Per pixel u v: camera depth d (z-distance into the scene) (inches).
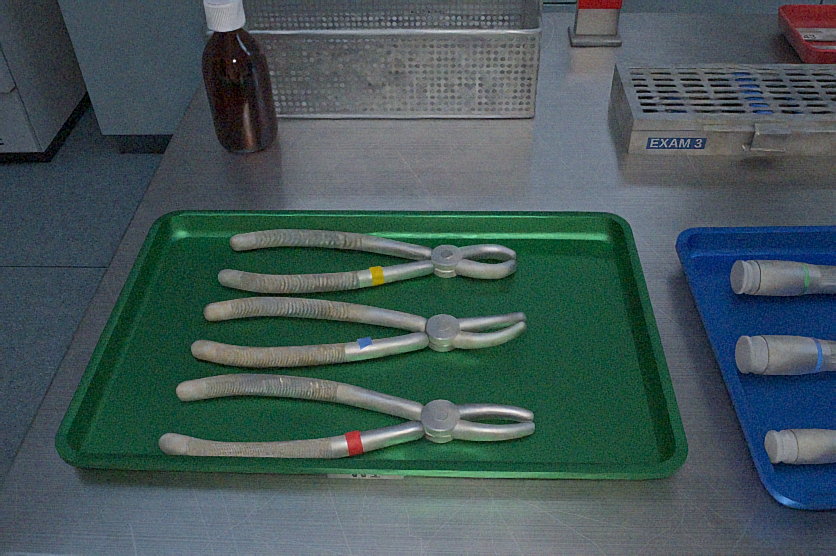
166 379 15.43
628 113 21.04
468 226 18.38
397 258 17.99
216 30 19.45
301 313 16.42
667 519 13.03
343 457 13.98
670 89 21.57
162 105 79.37
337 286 17.01
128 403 14.99
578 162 20.93
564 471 13.01
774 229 17.60
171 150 21.83
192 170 21.06
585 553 12.62
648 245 18.32
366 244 17.93
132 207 79.28
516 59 25.11
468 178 20.48
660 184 20.11
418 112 22.64
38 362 63.74
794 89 21.46
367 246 17.95
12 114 78.97
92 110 94.17
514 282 17.30
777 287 16.32
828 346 14.80
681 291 17.13
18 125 79.85
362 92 23.72
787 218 18.96
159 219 18.38
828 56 24.02
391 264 17.84
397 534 12.95
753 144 20.37
